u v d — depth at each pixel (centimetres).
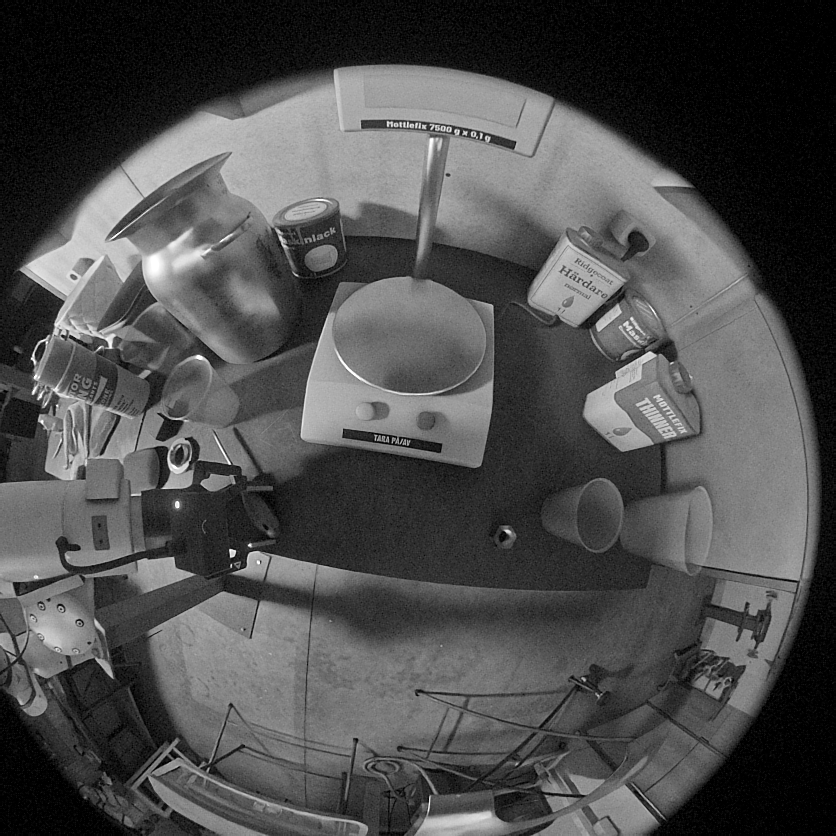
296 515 34.1
